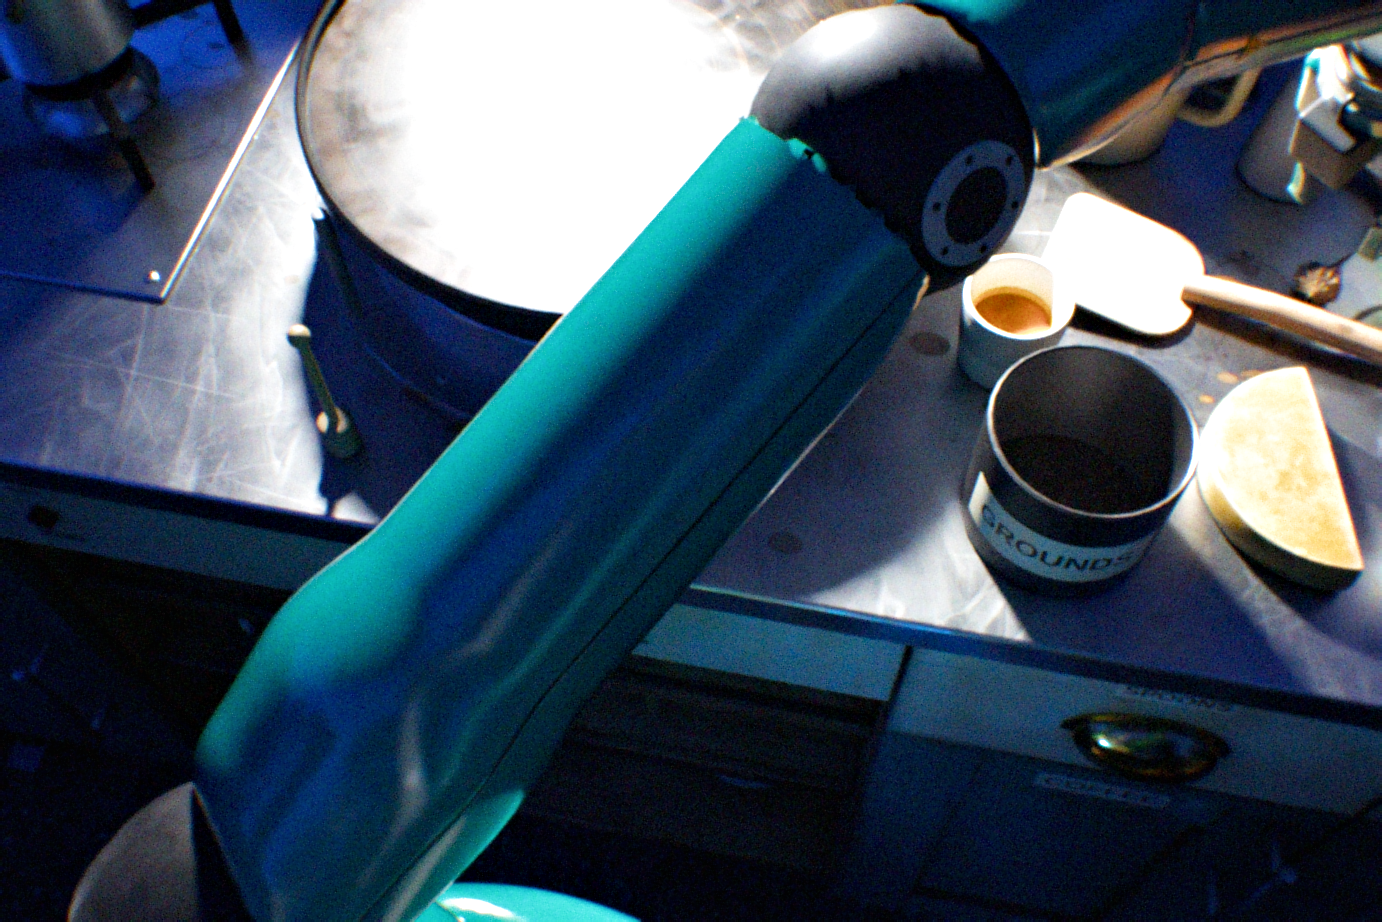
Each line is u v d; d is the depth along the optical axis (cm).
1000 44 39.0
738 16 84.1
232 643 116.7
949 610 72.4
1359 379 80.8
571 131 78.5
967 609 72.5
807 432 40.3
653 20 83.8
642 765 134.6
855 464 77.5
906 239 38.5
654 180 76.4
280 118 92.8
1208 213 88.1
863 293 38.6
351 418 76.1
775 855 129.7
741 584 73.3
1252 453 74.5
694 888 154.1
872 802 102.2
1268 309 80.9
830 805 132.4
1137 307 82.6
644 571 39.2
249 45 96.2
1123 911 113.6
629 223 74.7
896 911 152.8
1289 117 84.3
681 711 113.3
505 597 38.2
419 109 79.5
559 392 38.8
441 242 73.9
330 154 77.5
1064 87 39.6
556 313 70.2
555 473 38.2
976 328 76.0
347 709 37.7
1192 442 68.1
